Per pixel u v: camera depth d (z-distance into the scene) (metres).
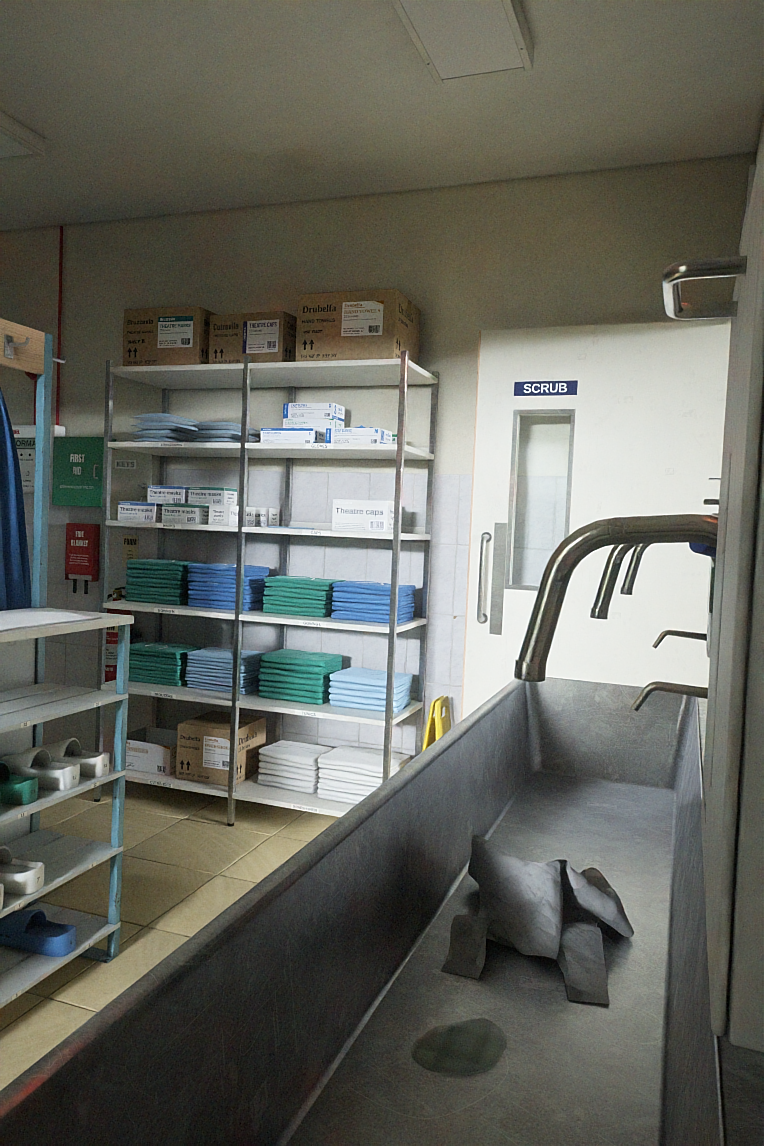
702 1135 0.589
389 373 3.342
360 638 3.705
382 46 2.522
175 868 3.023
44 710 2.129
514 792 1.906
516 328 3.430
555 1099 0.892
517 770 1.955
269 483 3.841
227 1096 0.734
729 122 2.894
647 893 1.412
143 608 3.573
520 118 2.918
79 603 4.231
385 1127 0.839
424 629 3.570
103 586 3.642
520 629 3.242
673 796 1.949
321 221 3.718
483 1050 0.966
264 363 3.342
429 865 1.299
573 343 3.144
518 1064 0.946
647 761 2.022
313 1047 0.893
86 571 4.155
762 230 0.312
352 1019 0.991
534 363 3.197
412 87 2.745
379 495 3.656
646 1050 0.983
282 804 3.366
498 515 3.260
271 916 0.827
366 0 2.308
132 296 4.073
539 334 3.187
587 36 2.431
